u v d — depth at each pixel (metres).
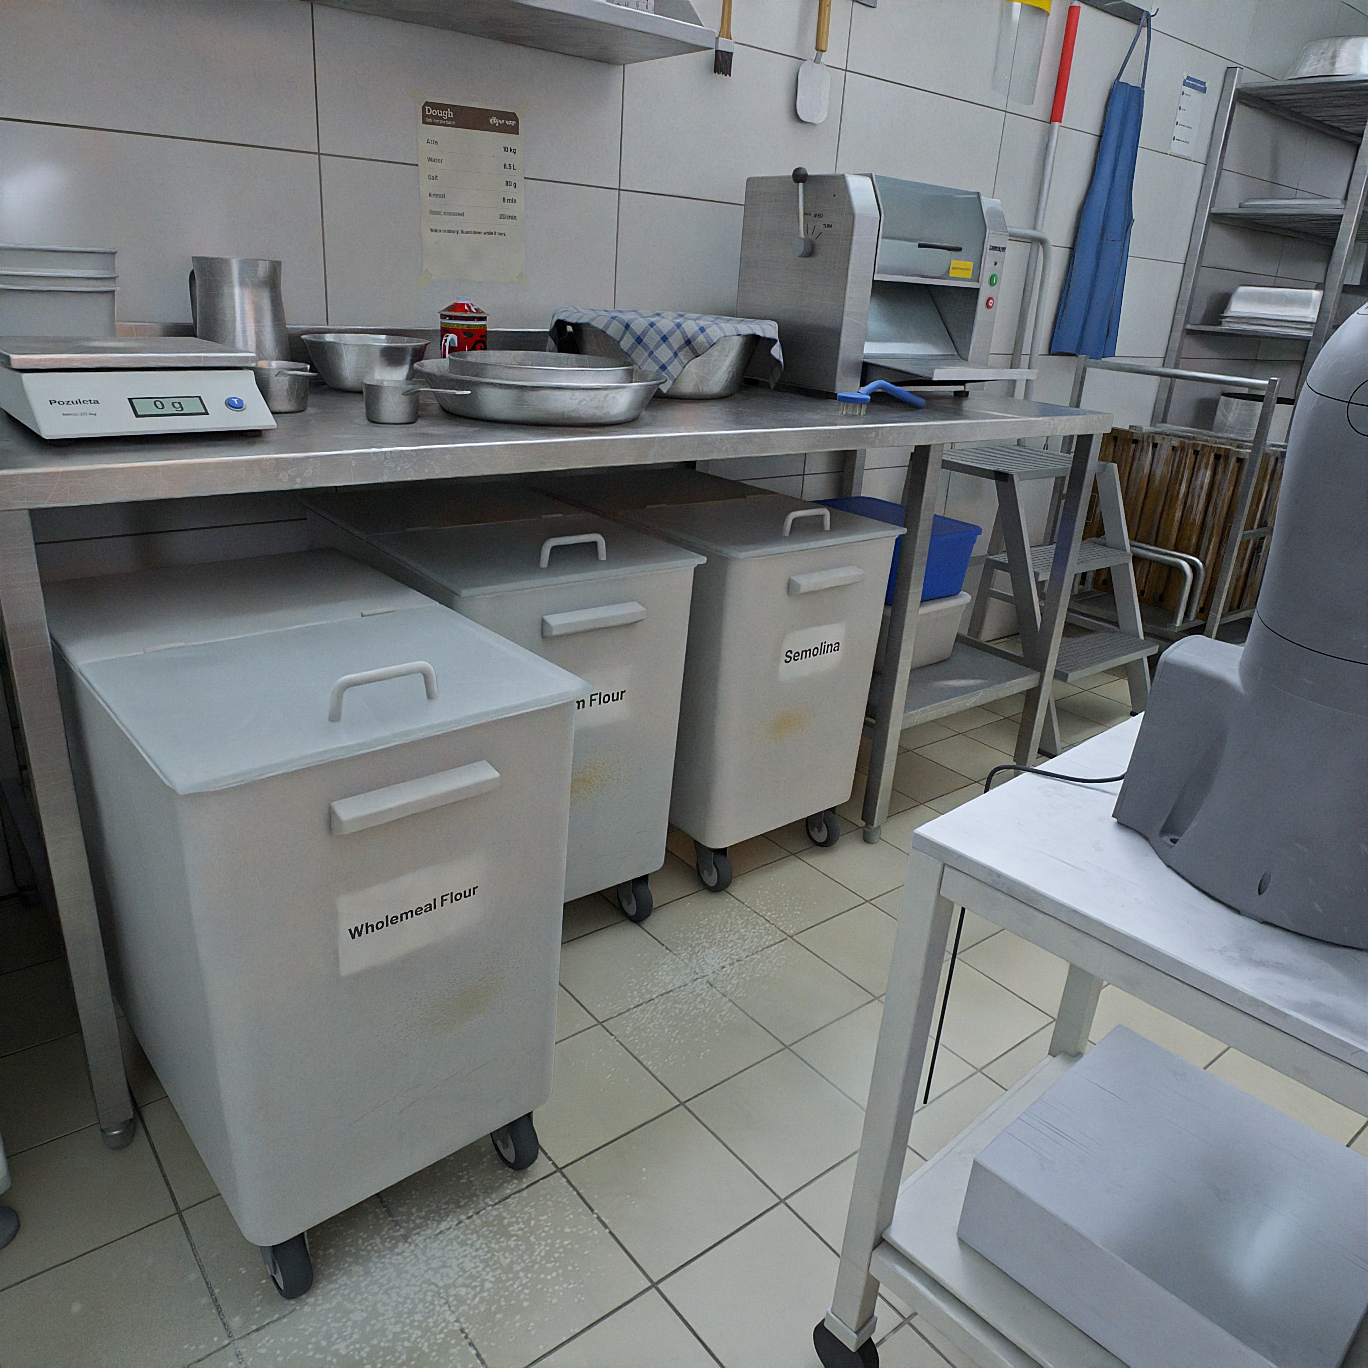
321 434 1.253
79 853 1.133
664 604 1.567
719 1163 1.333
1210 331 3.593
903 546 1.906
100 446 1.098
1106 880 0.785
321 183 1.698
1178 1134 0.993
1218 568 2.977
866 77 2.328
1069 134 2.831
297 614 1.211
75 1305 1.090
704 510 1.889
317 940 0.956
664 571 1.539
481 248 1.902
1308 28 3.422
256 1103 0.974
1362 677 0.693
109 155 1.503
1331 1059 0.637
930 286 2.229
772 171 2.253
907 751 2.568
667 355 1.710
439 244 1.851
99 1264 1.137
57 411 1.078
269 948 0.925
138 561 1.713
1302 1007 0.654
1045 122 2.756
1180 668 0.823
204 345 1.277
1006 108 2.644
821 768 1.956
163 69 1.509
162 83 1.514
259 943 0.917
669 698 1.643
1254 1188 0.936
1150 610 3.402
